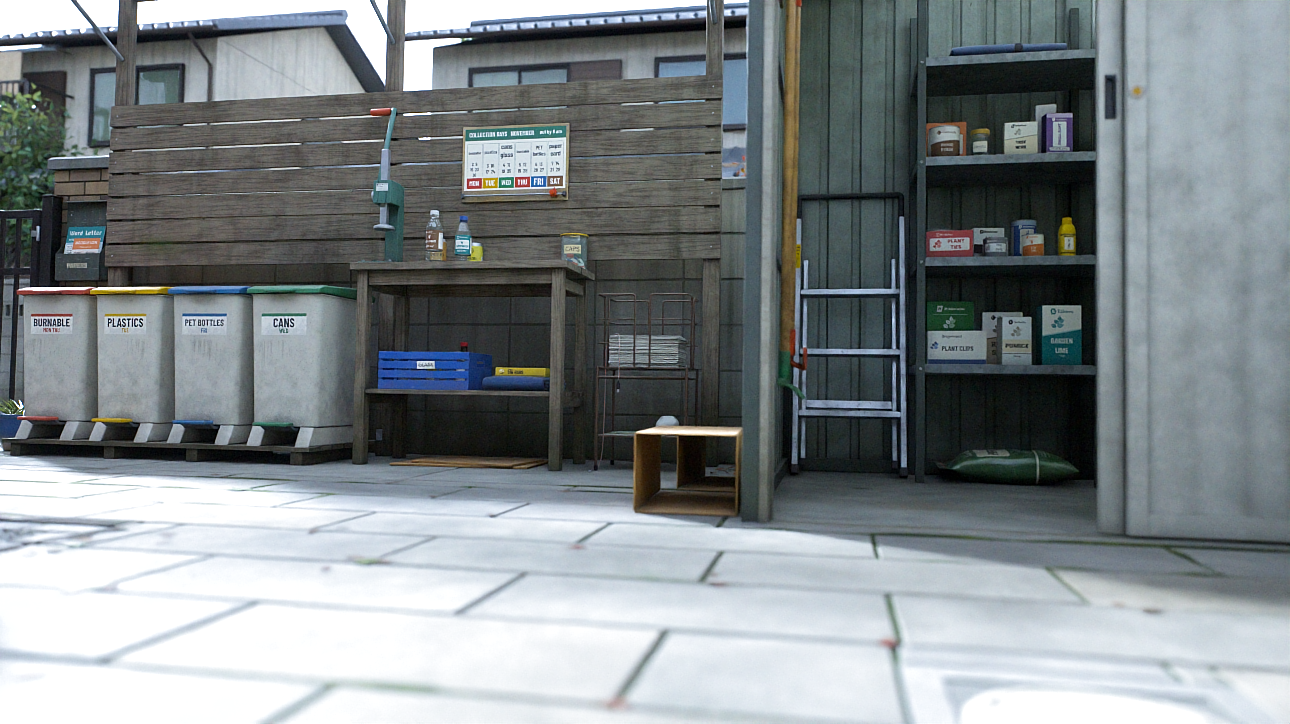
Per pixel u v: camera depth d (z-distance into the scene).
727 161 12.107
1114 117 2.060
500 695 0.929
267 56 15.464
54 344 3.768
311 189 4.103
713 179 3.764
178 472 3.152
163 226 4.245
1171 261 1.998
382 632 1.155
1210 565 1.702
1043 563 1.701
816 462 3.602
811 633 1.183
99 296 3.731
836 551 1.793
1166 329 1.995
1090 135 3.470
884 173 3.616
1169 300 1.996
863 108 3.640
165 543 1.768
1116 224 2.051
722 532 2.012
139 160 4.285
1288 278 1.952
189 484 2.797
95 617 1.204
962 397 3.523
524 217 3.901
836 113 3.660
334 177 4.083
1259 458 1.952
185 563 1.591
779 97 3.211
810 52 3.691
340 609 1.271
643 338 3.494
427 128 4.005
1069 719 0.882
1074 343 3.130
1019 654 1.098
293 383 3.550
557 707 0.893
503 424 4.109
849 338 3.615
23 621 1.178
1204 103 2.001
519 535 1.926
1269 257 1.961
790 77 2.432
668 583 1.476
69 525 1.964
